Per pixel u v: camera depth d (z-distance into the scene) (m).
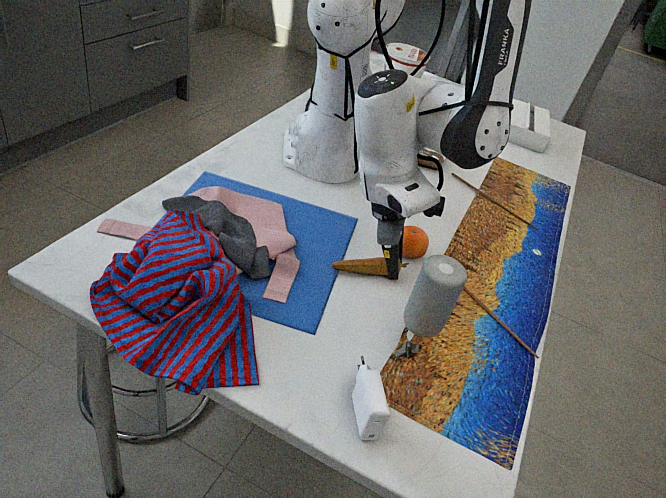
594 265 2.394
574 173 1.379
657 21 5.644
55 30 1.892
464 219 1.095
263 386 0.686
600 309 2.154
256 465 1.356
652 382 1.891
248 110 2.856
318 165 1.078
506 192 1.222
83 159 2.208
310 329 0.776
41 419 1.332
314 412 0.672
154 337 0.683
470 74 0.627
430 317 0.702
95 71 2.138
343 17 0.835
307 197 1.039
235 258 0.826
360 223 1.009
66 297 0.730
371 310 0.834
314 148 1.065
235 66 3.271
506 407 0.741
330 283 0.860
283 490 1.321
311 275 0.866
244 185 1.023
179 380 0.648
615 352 1.972
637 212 2.884
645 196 3.060
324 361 0.738
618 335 2.052
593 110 4.036
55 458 1.267
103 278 0.744
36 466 1.244
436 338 0.816
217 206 0.921
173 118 2.623
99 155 2.253
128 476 1.270
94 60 2.110
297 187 1.059
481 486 0.641
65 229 1.869
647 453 1.644
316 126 1.043
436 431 0.686
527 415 0.739
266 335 0.752
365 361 0.753
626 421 1.726
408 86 0.697
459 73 3.323
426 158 0.789
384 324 0.817
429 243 1.006
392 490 0.615
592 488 1.508
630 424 1.719
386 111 0.694
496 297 0.922
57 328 1.547
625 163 3.373
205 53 3.330
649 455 1.639
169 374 0.655
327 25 0.846
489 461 0.670
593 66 2.980
